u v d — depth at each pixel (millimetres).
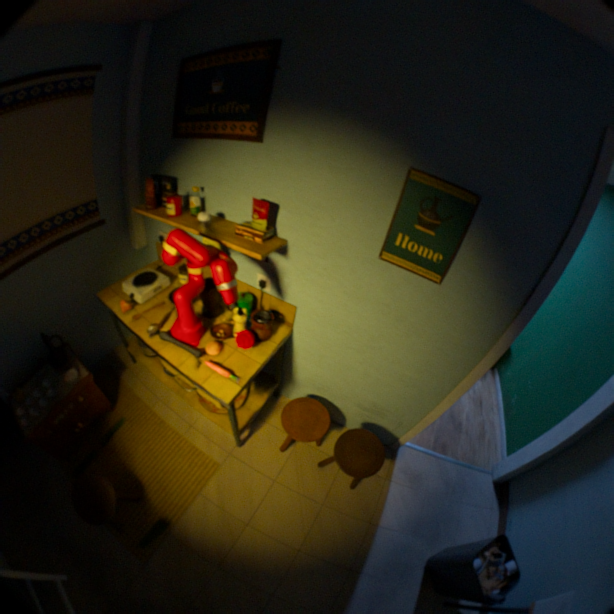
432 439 1634
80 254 1082
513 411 1701
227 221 1073
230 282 802
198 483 1098
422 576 795
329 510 1145
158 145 1007
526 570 500
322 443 1501
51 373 871
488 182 584
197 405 1320
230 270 799
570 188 441
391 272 904
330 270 1014
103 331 1467
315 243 975
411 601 654
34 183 577
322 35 488
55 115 474
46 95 340
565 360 1279
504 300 749
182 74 703
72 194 852
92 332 1362
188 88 751
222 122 812
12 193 462
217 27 527
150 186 990
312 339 1281
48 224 777
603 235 1042
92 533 572
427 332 969
